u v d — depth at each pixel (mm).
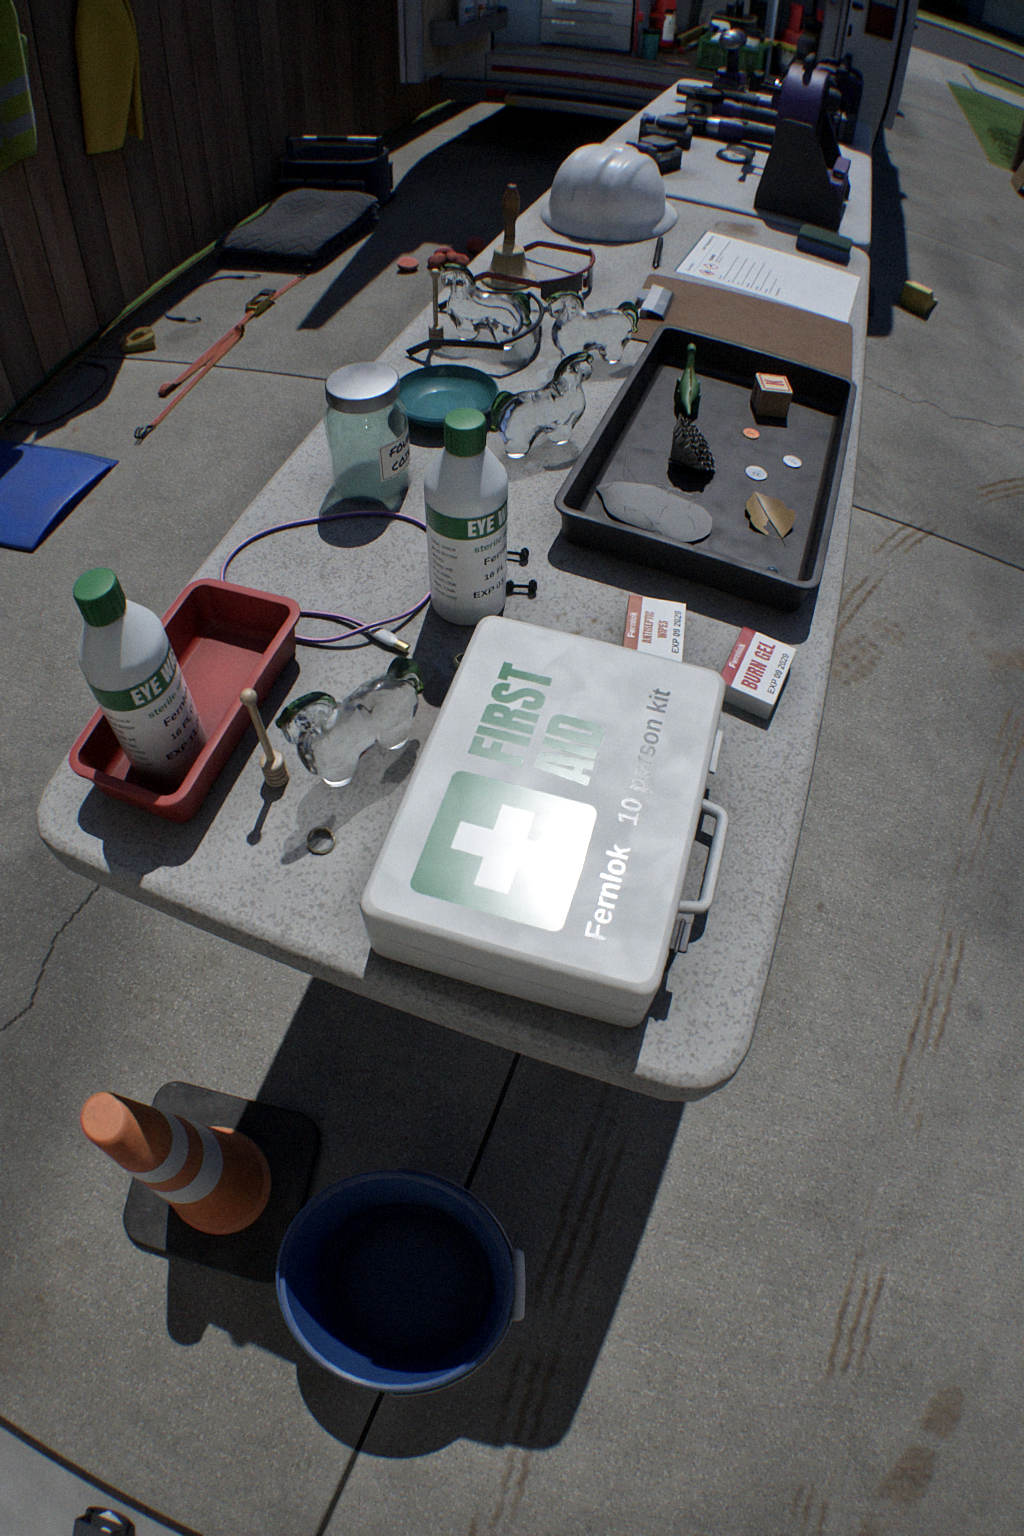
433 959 607
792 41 2742
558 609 816
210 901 660
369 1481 983
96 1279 1122
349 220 2724
